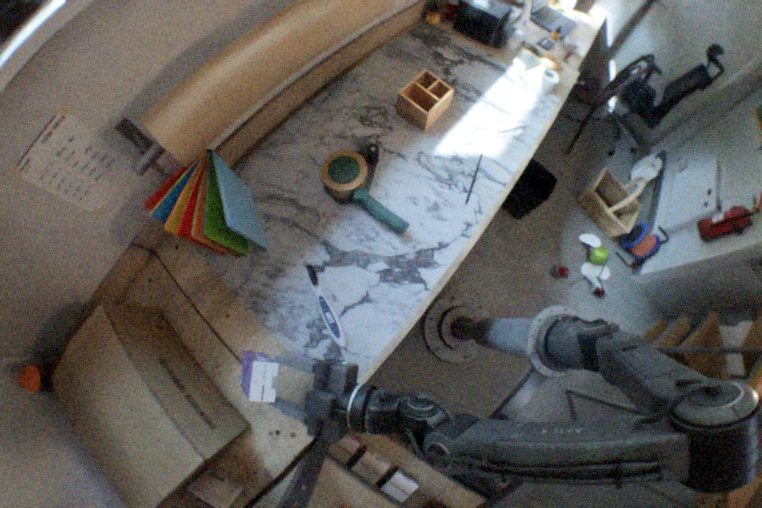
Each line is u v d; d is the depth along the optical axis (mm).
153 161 375
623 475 121
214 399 474
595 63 1739
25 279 308
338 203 663
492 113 768
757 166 735
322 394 311
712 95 1158
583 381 1302
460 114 762
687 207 1162
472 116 761
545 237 1589
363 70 814
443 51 856
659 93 1533
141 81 363
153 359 414
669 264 1188
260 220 650
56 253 363
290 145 719
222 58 366
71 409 306
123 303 569
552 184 1397
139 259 581
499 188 687
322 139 725
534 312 1444
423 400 294
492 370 1344
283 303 589
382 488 709
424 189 682
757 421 63
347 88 787
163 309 572
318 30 435
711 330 924
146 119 328
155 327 496
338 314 585
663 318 1344
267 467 466
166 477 288
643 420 135
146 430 315
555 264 1535
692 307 1171
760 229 631
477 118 759
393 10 794
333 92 781
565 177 1732
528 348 548
